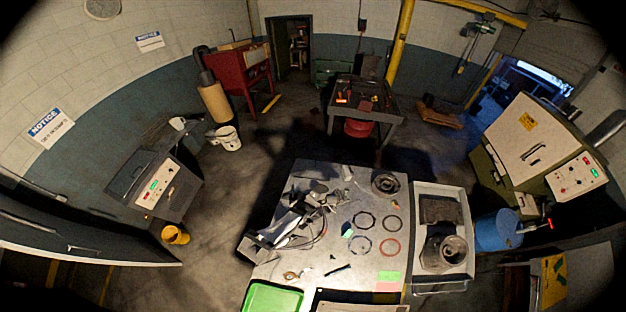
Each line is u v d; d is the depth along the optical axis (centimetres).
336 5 194.2
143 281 108.3
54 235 32.8
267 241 43.2
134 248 101.9
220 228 163.6
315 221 85.3
